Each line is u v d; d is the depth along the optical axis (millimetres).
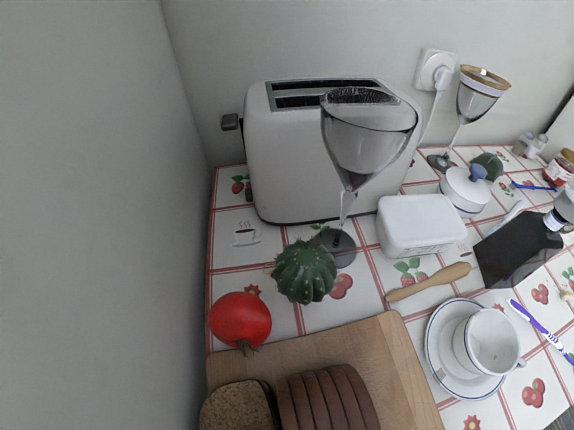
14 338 56
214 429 160
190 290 277
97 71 127
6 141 63
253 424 165
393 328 243
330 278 207
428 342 229
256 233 353
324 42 318
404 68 367
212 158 465
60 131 97
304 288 199
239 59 319
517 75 382
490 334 215
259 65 333
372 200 335
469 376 203
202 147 433
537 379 185
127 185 170
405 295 278
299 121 222
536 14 266
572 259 292
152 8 205
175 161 287
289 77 304
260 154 250
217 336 212
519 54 339
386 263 316
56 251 90
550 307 244
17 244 67
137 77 187
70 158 106
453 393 187
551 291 260
